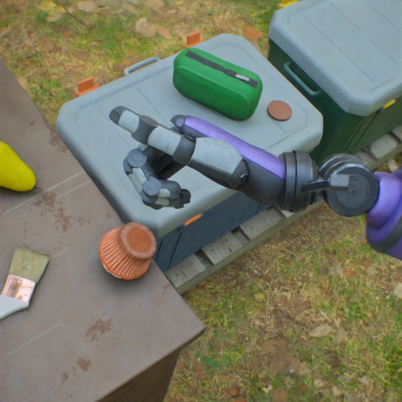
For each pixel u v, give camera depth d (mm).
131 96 1628
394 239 941
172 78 1683
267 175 928
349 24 1918
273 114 1657
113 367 855
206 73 1555
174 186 919
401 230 932
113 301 906
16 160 949
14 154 952
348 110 1775
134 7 2486
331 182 838
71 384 833
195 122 928
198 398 1712
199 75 1557
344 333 1882
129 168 947
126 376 851
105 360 858
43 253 916
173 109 1627
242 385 1752
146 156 919
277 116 1656
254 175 929
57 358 849
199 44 1758
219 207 1619
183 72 1568
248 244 1928
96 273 925
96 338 873
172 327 900
